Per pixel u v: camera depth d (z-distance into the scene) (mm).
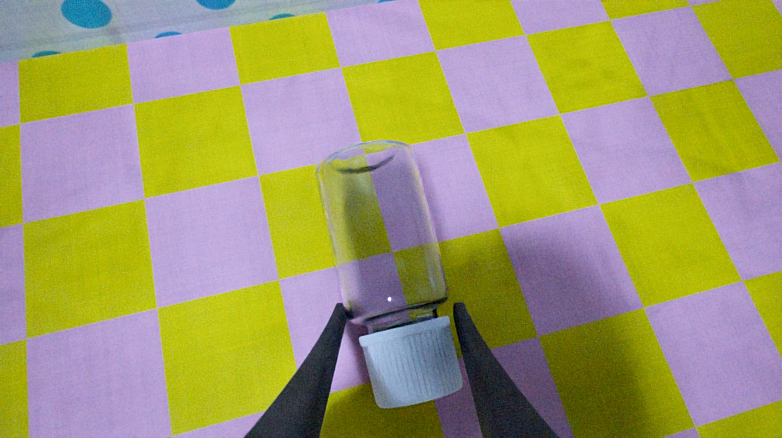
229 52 218
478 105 216
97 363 171
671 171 211
